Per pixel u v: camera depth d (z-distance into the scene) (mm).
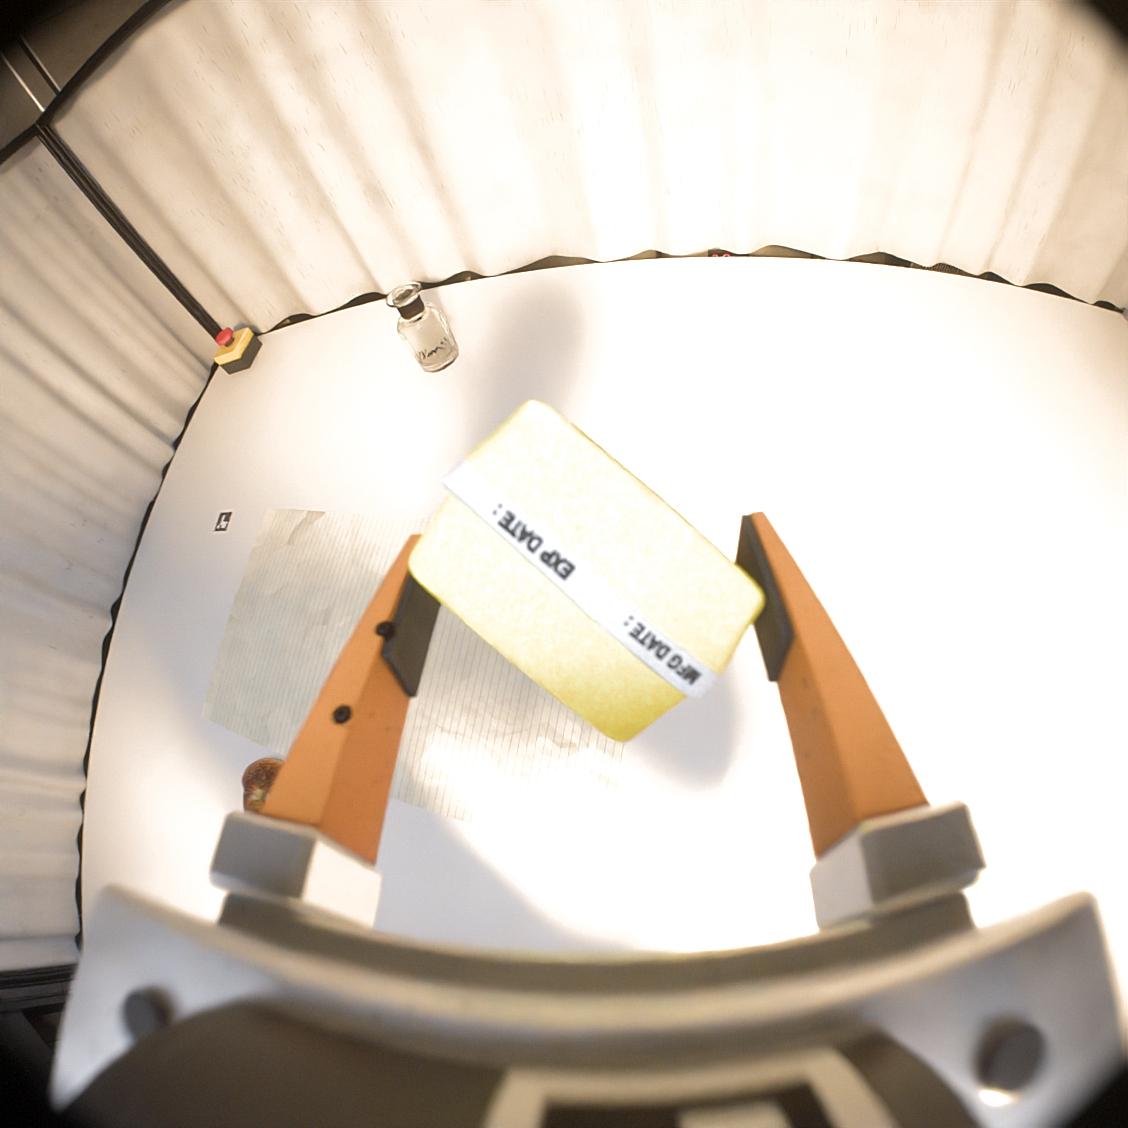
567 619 86
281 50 357
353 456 631
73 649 552
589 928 362
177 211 550
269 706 509
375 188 589
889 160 456
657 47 376
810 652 69
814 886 56
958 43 261
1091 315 493
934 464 464
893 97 367
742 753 401
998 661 371
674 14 336
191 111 391
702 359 579
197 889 427
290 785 60
